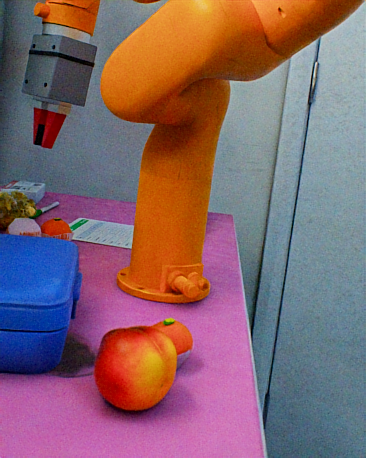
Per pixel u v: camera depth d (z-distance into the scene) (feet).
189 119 2.398
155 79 2.095
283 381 4.691
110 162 4.532
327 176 4.449
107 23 4.390
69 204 4.030
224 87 2.441
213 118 2.433
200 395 1.727
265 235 4.533
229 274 2.897
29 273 1.875
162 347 1.592
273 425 4.747
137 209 2.521
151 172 2.432
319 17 1.996
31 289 1.741
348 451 4.737
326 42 4.317
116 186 4.554
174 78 2.055
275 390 4.706
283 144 4.385
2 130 4.550
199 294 2.487
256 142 4.441
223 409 1.666
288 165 4.404
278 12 2.034
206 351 2.021
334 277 4.551
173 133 2.455
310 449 4.755
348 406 4.686
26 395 1.622
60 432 1.473
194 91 2.307
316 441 4.743
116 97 2.222
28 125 4.532
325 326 4.609
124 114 2.237
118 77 2.203
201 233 2.509
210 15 1.939
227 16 1.945
